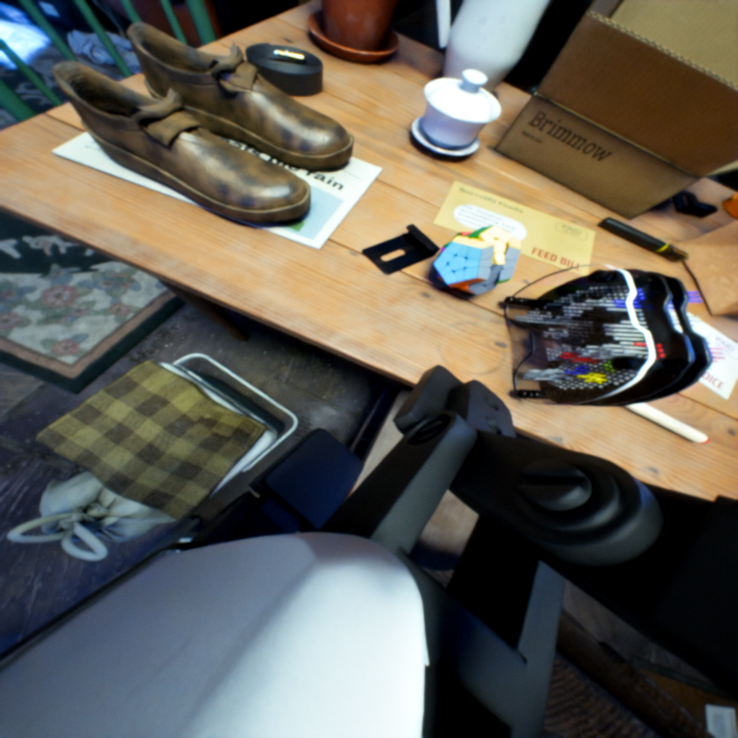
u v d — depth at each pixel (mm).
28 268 922
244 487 830
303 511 87
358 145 351
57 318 886
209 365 931
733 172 705
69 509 581
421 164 360
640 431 281
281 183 246
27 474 753
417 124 362
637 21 334
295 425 700
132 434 489
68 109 291
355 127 362
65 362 848
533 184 387
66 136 280
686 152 304
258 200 248
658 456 275
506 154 395
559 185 397
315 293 269
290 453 103
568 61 278
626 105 290
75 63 214
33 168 261
